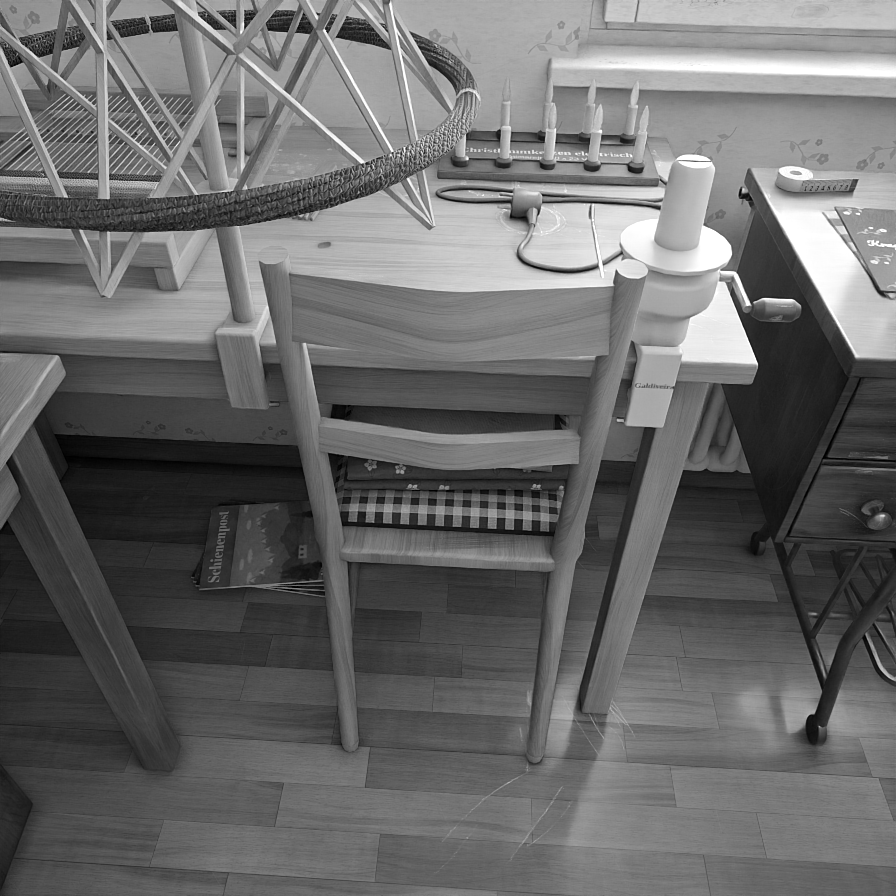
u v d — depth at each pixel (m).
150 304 0.820
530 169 1.056
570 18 1.095
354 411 1.011
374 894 1.086
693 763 1.230
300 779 1.204
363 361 0.777
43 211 0.466
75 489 1.656
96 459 1.725
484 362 0.769
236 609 1.435
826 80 1.094
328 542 0.939
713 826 1.159
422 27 1.113
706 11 1.119
